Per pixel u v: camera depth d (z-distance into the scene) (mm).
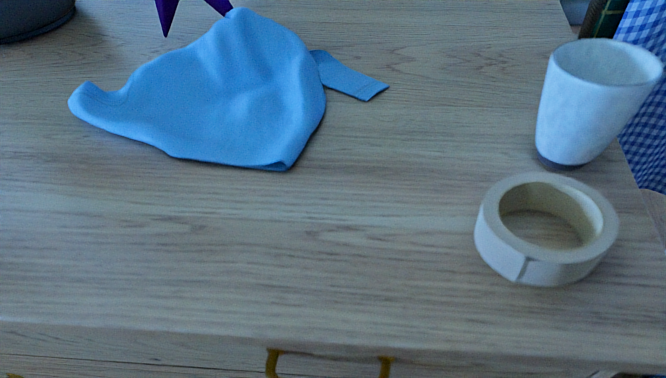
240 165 274
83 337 288
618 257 227
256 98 305
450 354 200
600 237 203
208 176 273
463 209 252
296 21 426
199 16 436
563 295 212
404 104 326
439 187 264
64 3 415
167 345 289
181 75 318
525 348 193
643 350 192
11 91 342
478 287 215
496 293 213
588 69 251
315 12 440
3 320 207
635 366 195
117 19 432
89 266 226
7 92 341
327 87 343
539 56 375
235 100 313
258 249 233
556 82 223
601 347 193
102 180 271
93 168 279
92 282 219
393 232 240
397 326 201
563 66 246
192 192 263
